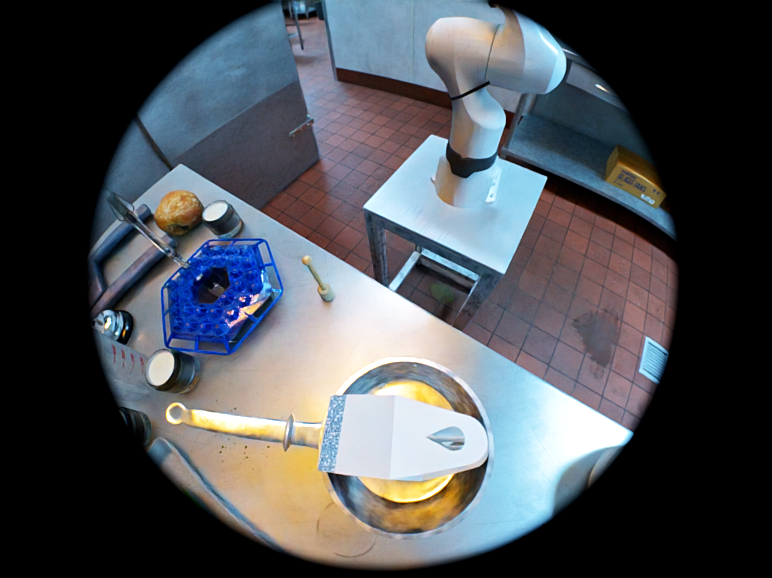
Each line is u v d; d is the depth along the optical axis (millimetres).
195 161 1223
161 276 436
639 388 1064
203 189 548
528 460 279
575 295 1337
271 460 293
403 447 188
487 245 601
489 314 1314
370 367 269
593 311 1285
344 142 2104
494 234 616
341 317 383
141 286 428
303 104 1598
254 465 290
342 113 2349
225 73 1106
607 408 1045
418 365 276
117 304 411
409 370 298
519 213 645
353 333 370
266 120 1445
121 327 366
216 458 293
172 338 343
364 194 1784
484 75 406
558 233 1547
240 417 242
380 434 197
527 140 1698
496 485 268
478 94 458
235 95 1215
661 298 1285
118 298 407
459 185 617
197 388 338
